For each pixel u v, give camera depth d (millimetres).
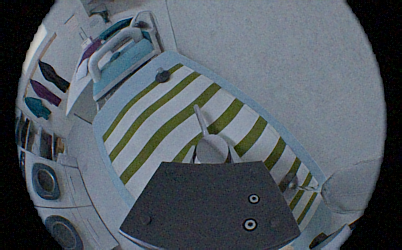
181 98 230
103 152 193
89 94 329
